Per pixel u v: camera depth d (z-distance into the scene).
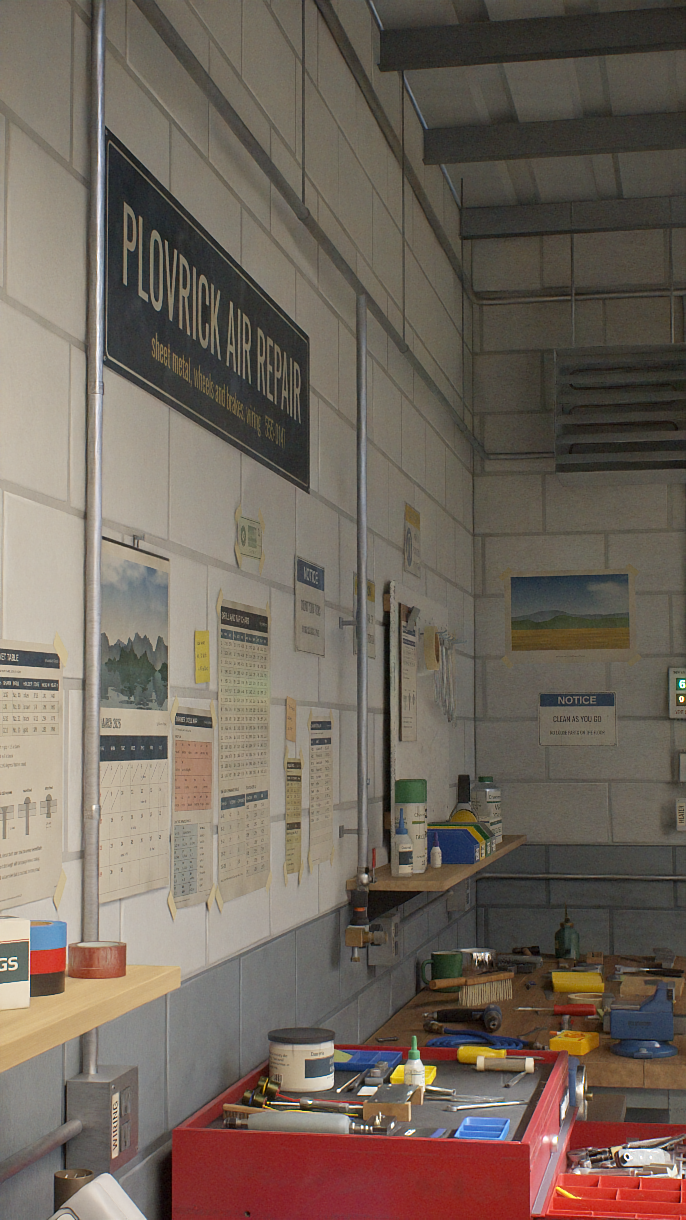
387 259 4.282
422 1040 3.800
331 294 3.609
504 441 5.872
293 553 3.234
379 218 4.180
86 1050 2.068
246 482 2.898
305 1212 2.276
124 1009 1.534
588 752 5.751
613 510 5.789
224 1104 2.453
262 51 3.054
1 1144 1.844
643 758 5.716
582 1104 3.038
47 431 2.006
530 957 4.996
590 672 5.768
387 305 4.285
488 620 5.842
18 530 1.914
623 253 5.840
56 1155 2.001
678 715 5.664
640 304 5.818
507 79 4.545
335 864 3.558
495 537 5.857
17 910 1.894
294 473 3.233
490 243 5.927
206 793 2.625
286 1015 3.119
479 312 5.920
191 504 2.581
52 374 2.024
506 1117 2.472
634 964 5.072
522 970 4.878
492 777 5.311
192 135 2.613
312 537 3.390
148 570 2.349
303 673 3.299
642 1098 3.539
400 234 4.483
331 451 3.586
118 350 2.249
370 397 4.034
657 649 5.731
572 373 5.498
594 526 5.797
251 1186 2.291
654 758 5.710
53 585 2.016
